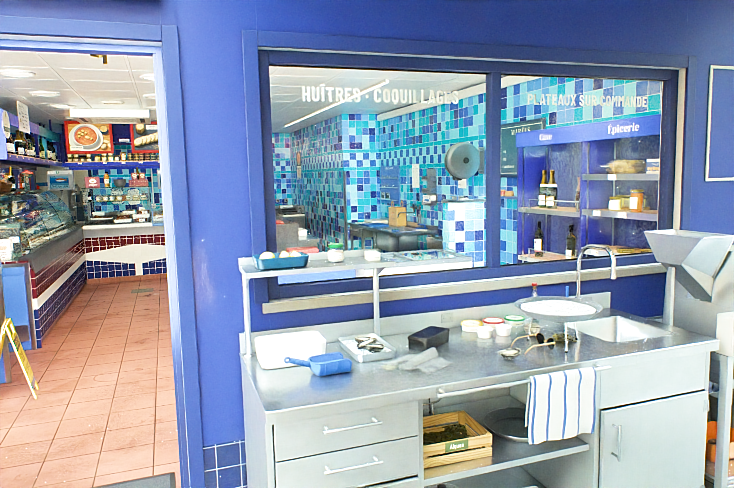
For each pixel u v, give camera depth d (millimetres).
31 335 5492
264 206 2337
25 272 5421
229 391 2382
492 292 2760
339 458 1893
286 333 2336
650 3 2899
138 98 6467
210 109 2244
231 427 2400
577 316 2201
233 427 2403
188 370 2302
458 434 2322
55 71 4789
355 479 1920
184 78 2201
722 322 2427
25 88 5612
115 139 9210
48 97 6241
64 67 4620
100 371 4837
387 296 2562
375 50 2427
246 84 2265
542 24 2702
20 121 6452
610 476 2294
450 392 1930
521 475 2703
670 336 2453
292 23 2316
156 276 9209
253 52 2261
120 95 6221
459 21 2559
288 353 2165
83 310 7136
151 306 7267
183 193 2227
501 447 2295
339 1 2371
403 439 1966
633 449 2321
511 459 2198
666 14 2939
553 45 2734
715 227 3203
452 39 2557
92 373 4792
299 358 2183
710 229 3192
